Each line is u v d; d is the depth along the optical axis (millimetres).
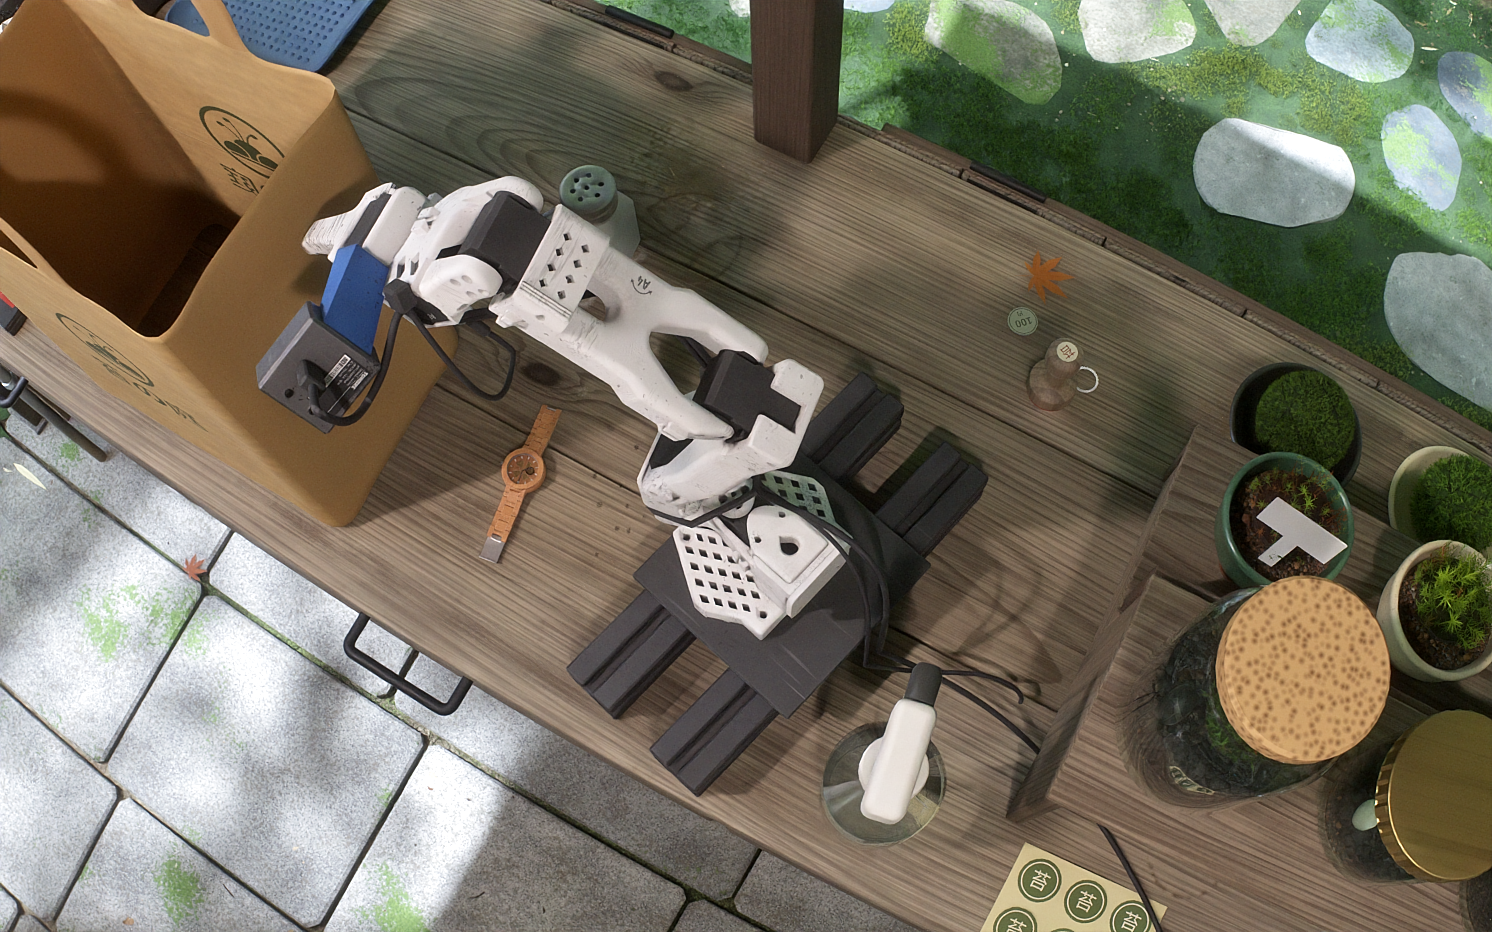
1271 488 736
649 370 593
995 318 946
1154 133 1995
